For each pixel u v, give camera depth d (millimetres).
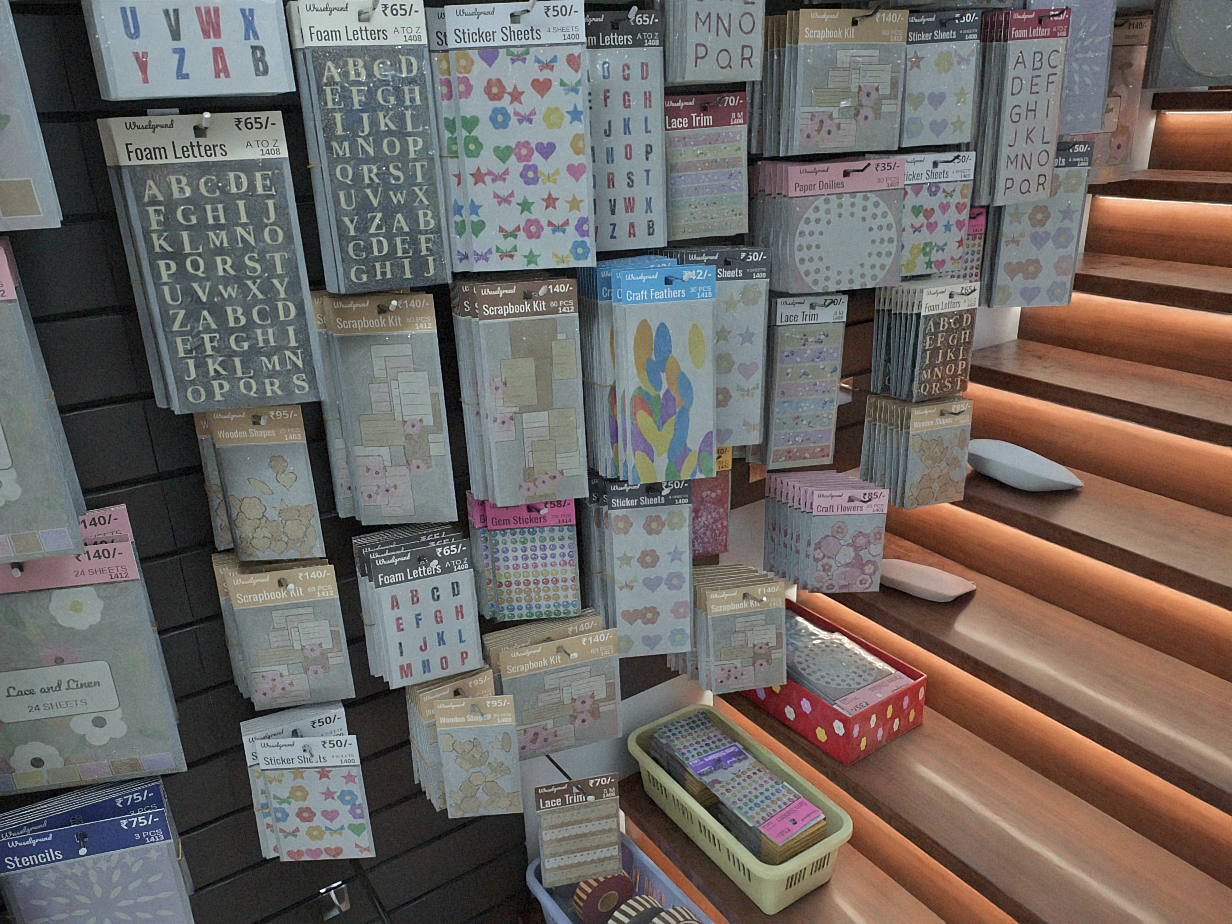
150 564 1106
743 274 1263
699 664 1450
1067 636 1504
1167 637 1439
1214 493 1537
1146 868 1260
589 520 1332
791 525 1530
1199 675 1393
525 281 1109
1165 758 1227
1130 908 1200
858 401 1750
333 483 1176
